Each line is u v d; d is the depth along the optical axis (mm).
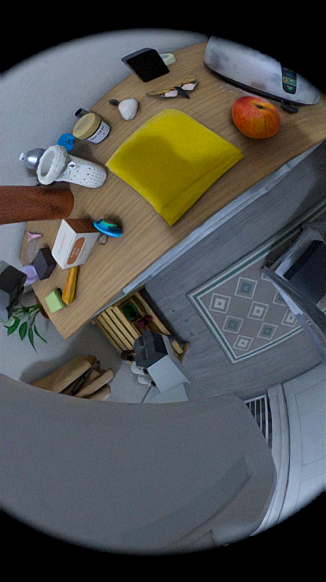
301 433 374
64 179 195
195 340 1212
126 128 168
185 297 1122
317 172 348
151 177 185
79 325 407
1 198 130
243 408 64
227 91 67
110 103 135
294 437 394
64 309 417
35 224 359
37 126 129
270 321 882
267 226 710
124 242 255
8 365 489
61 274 366
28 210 189
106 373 719
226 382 1223
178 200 187
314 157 298
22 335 582
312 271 479
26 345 623
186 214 198
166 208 199
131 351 945
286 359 887
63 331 474
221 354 1150
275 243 718
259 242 771
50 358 693
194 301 1097
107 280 301
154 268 676
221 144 127
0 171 160
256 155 118
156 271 1072
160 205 197
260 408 927
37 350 659
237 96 67
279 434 525
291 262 599
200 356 1246
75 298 371
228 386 1230
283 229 660
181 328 1229
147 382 885
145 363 81
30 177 252
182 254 1022
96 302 338
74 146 218
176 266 1070
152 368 83
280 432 534
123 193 223
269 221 692
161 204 196
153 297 1239
